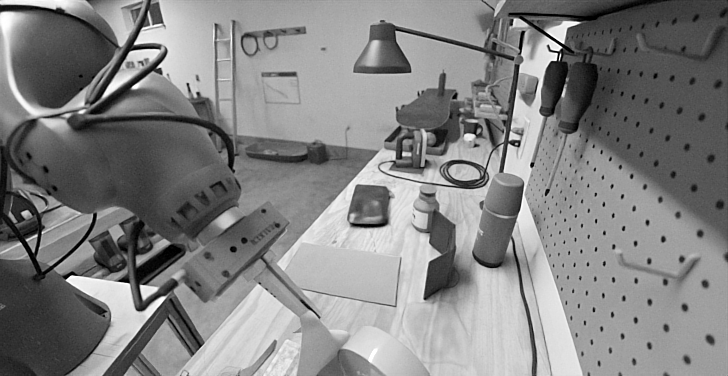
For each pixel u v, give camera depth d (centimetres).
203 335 127.5
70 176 17.8
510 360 38.3
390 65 55.7
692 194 16.3
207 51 359.9
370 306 48.3
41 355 39.3
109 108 19.9
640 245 21.2
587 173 33.2
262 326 44.1
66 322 43.4
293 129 369.4
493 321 44.8
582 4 30.3
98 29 24.5
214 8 324.4
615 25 28.6
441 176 99.5
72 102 19.3
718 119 14.8
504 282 52.8
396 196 85.9
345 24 280.5
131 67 419.2
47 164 17.1
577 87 31.0
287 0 288.8
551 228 42.9
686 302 15.4
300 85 334.1
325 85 322.3
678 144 18.1
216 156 27.2
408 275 55.2
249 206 244.4
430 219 66.3
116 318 53.7
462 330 43.5
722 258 13.5
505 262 58.0
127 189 21.3
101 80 19.7
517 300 48.6
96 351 46.4
